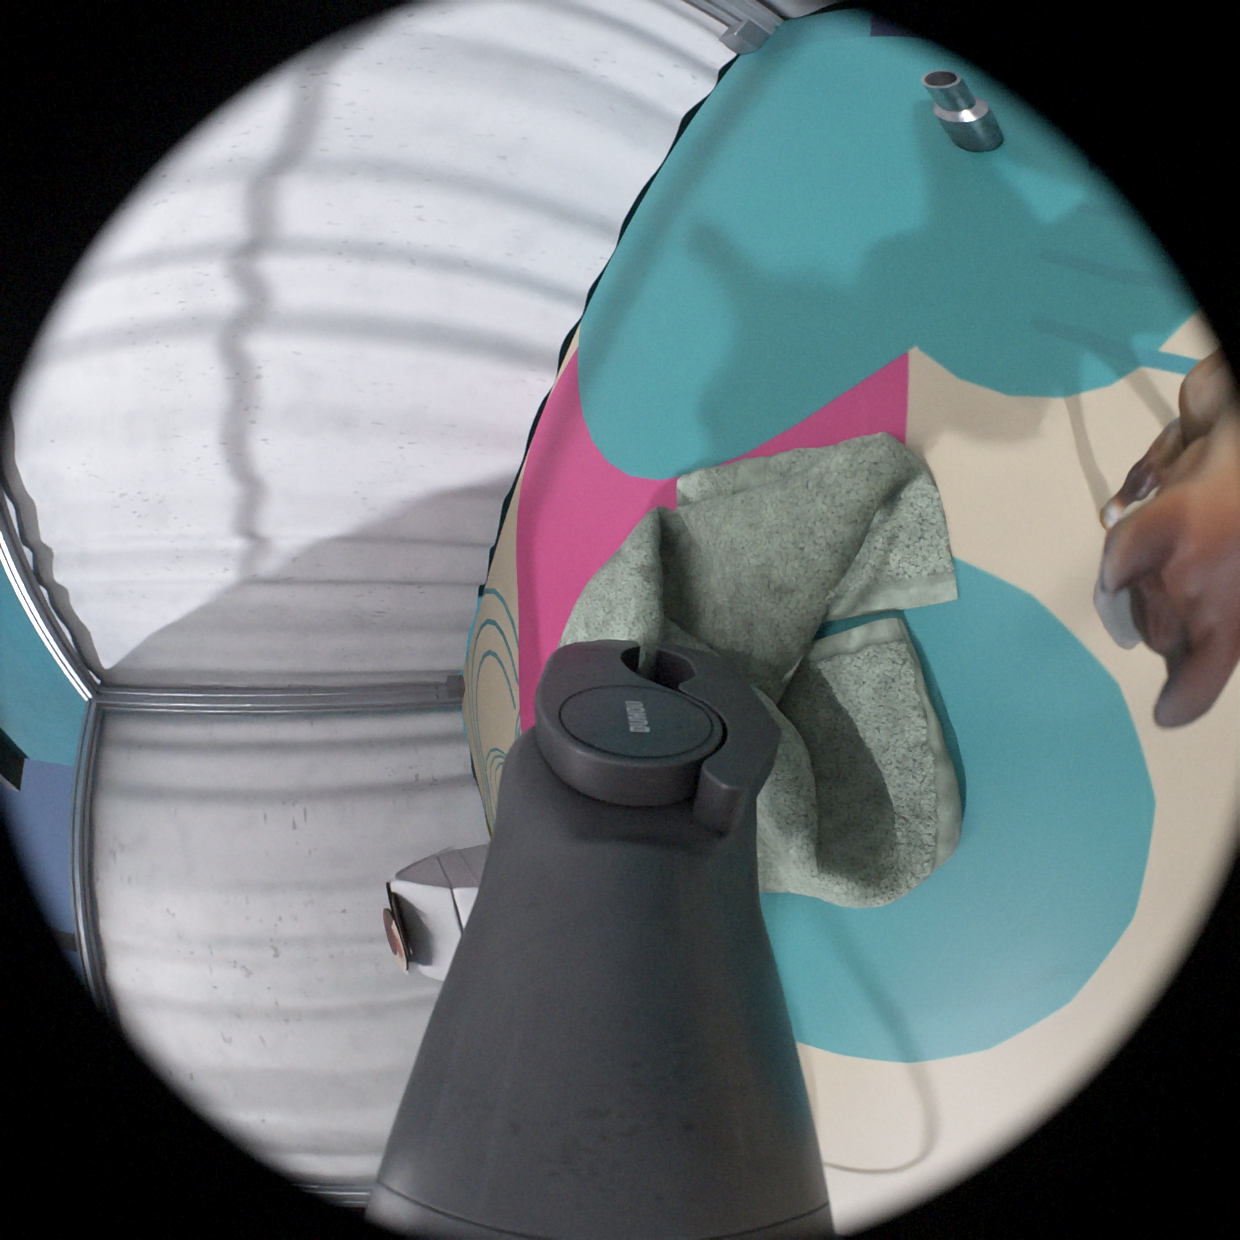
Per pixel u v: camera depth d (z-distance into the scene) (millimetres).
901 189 111
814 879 138
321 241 234
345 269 269
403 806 715
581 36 116
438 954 407
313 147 137
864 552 170
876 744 160
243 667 603
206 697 577
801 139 147
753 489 200
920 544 146
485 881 71
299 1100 200
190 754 515
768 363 215
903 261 129
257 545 478
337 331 322
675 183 268
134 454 251
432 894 420
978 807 123
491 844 80
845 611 179
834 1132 112
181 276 152
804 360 194
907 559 151
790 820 155
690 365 273
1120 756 72
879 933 149
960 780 132
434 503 585
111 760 370
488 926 55
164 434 269
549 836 73
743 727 98
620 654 146
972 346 115
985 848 116
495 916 56
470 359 418
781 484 178
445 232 291
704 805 79
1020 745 111
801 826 150
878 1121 94
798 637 181
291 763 646
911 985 124
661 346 300
